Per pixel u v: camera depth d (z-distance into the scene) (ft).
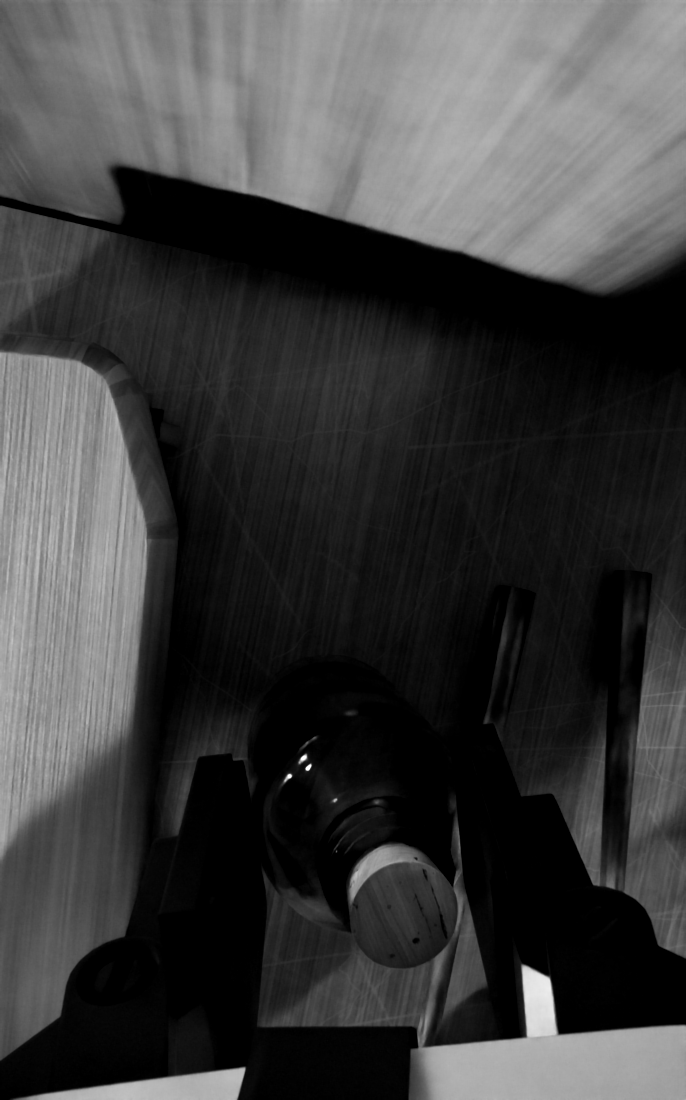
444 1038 0.756
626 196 0.465
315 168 0.510
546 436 0.748
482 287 0.675
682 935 0.777
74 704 0.557
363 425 0.730
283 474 0.724
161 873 0.433
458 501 0.742
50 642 0.554
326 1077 0.234
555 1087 0.228
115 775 0.562
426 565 0.740
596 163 0.435
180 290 0.710
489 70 0.371
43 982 0.561
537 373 0.745
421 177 0.493
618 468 0.756
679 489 0.763
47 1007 0.562
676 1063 0.231
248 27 0.376
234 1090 0.238
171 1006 0.336
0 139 0.568
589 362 0.750
